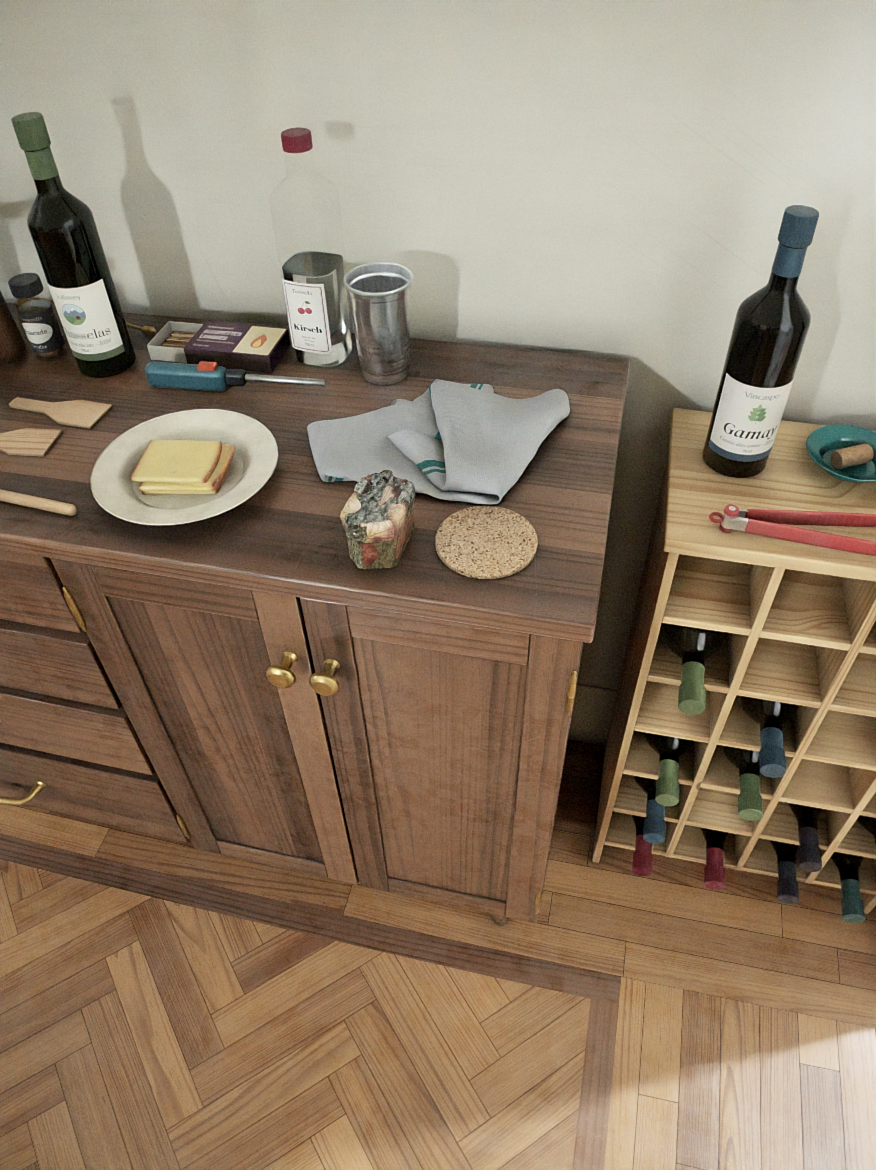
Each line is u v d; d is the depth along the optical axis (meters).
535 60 0.855
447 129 0.924
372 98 0.918
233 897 1.457
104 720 1.094
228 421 0.945
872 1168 1.146
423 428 0.947
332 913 1.433
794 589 1.036
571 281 1.017
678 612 1.014
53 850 1.525
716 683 1.081
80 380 1.050
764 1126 1.189
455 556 0.798
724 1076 1.238
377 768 1.025
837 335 0.987
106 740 1.134
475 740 0.931
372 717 0.946
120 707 1.066
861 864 1.382
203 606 0.864
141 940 1.406
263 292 1.127
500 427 0.916
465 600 0.767
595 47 0.834
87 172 1.057
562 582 0.780
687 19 0.798
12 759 1.256
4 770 1.293
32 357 1.094
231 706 1.000
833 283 0.945
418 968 1.365
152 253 1.122
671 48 0.819
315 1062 1.269
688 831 1.435
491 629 0.785
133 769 1.179
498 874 1.157
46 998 1.341
